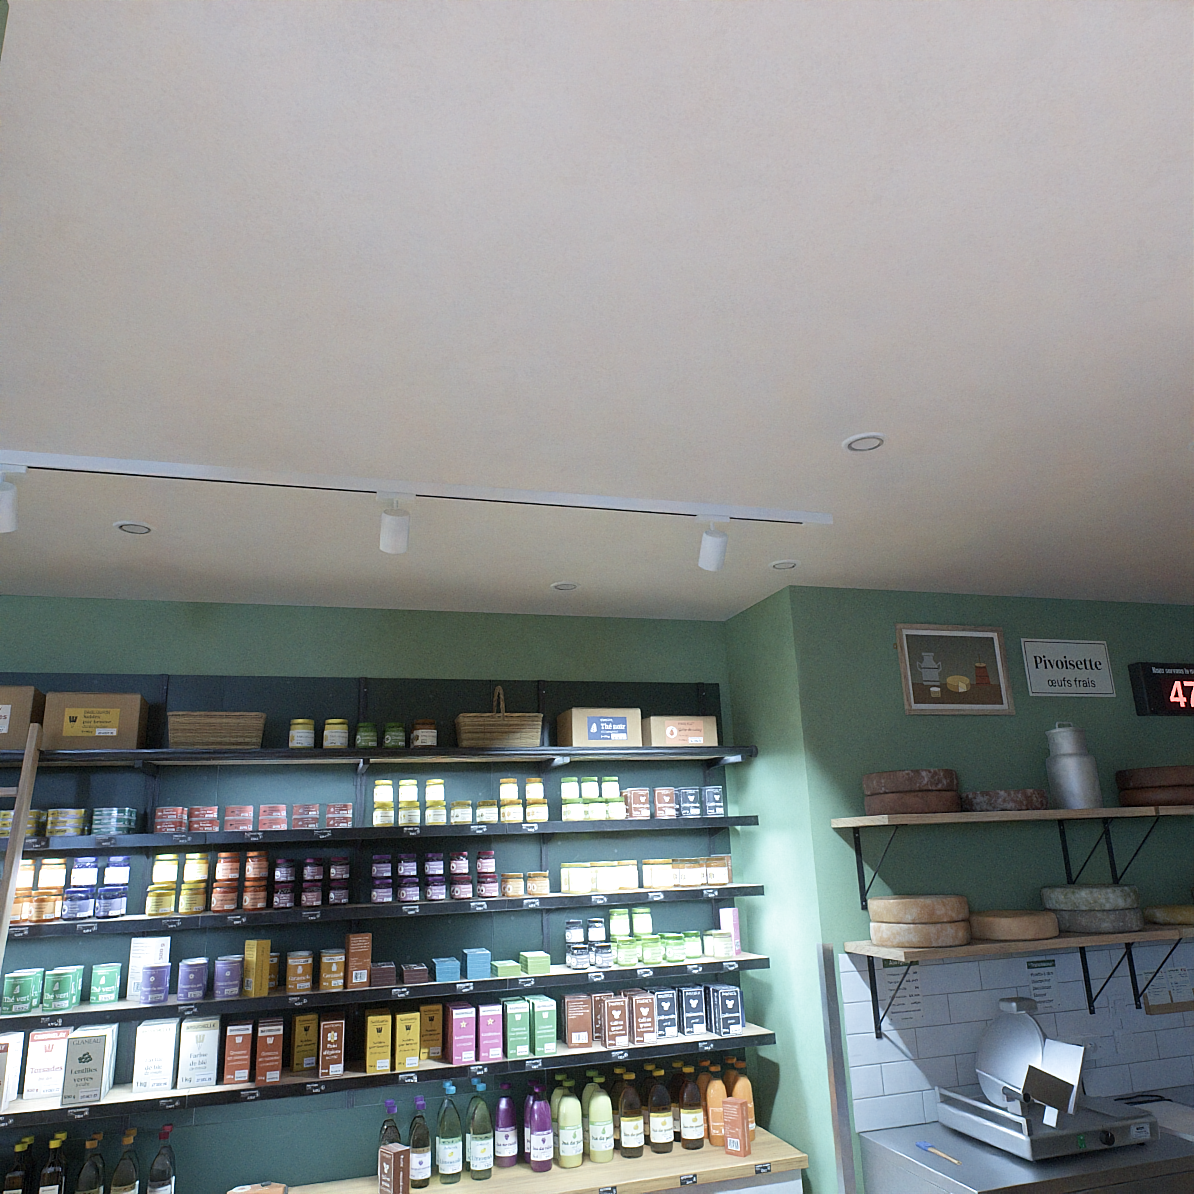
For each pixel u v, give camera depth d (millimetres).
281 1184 3039
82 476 2353
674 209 1448
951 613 3802
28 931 2855
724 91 1224
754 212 1462
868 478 2567
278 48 1133
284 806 3207
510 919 3549
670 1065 3581
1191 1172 2785
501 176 1363
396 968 3387
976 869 3525
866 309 1743
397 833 3246
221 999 2982
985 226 1518
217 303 1646
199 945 3223
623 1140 3279
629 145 1312
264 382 1925
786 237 1526
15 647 3305
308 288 1613
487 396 2021
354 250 1516
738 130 1292
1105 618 4035
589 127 1277
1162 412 2227
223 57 1143
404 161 1326
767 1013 3624
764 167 1365
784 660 3617
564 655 3899
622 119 1265
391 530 2399
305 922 3339
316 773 3482
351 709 3580
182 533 2788
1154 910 3476
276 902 3103
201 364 1846
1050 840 3655
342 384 1945
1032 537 3140
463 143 1297
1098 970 3558
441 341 1796
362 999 3078
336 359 1846
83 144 1272
